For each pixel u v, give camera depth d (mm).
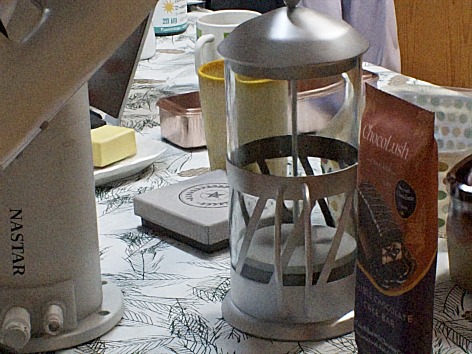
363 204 849
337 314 956
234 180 942
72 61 619
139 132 1424
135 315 996
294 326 948
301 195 918
